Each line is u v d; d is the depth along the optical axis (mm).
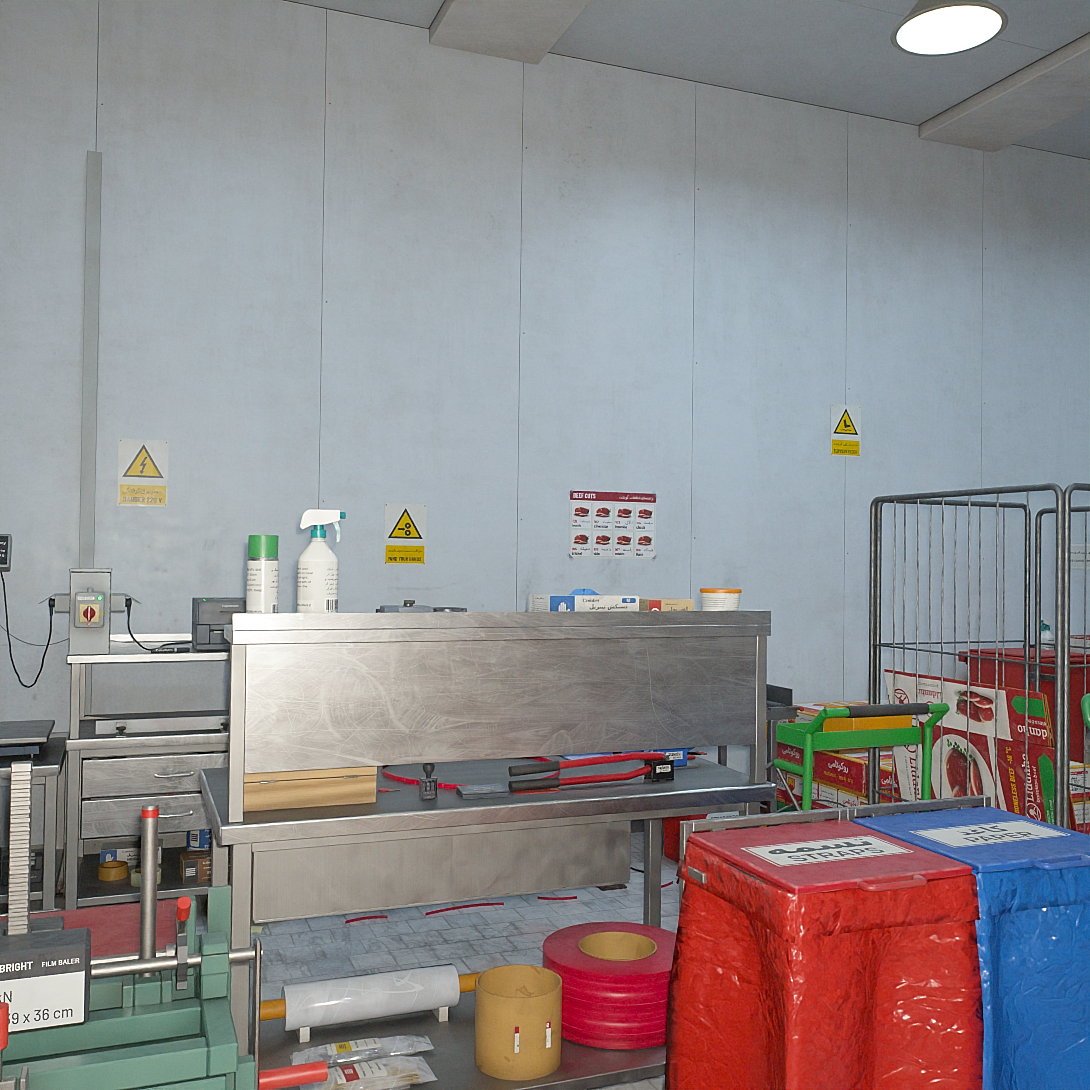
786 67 5673
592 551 5597
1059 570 2870
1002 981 2076
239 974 2239
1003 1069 2018
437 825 2366
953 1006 1946
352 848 2357
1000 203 6627
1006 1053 2037
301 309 5065
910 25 4423
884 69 5682
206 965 1620
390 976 2812
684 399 5806
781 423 6030
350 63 5162
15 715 4605
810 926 1823
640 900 4539
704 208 5864
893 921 1903
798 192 6088
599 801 2509
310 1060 2548
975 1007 1938
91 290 4695
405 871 2400
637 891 4662
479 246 5390
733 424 5917
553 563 5518
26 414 4633
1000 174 6629
